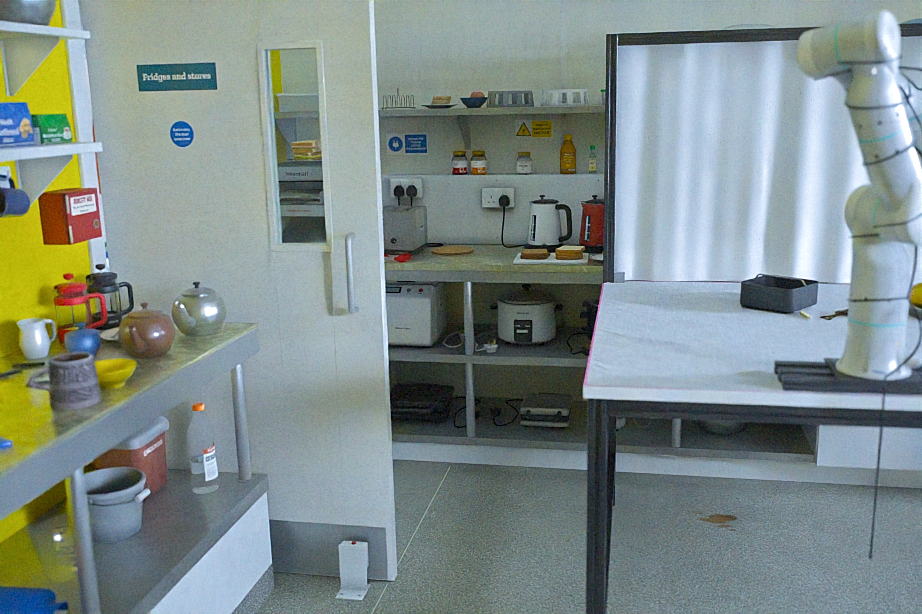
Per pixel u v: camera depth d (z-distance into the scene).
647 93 3.264
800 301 2.840
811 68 1.915
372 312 2.826
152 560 2.385
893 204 1.939
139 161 2.861
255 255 2.858
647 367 2.309
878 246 2.035
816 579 2.993
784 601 2.868
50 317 2.691
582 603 2.881
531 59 4.112
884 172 1.913
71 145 2.447
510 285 4.364
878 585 2.949
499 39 4.120
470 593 2.954
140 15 2.755
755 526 3.370
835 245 3.261
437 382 4.546
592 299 4.304
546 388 4.445
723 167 3.275
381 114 4.033
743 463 3.779
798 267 3.286
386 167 4.351
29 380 2.016
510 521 3.452
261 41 2.702
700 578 3.015
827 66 1.893
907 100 2.020
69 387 2.022
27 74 2.469
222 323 2.693
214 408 3.007
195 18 2.724
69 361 2.098
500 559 3.168
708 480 3.782
